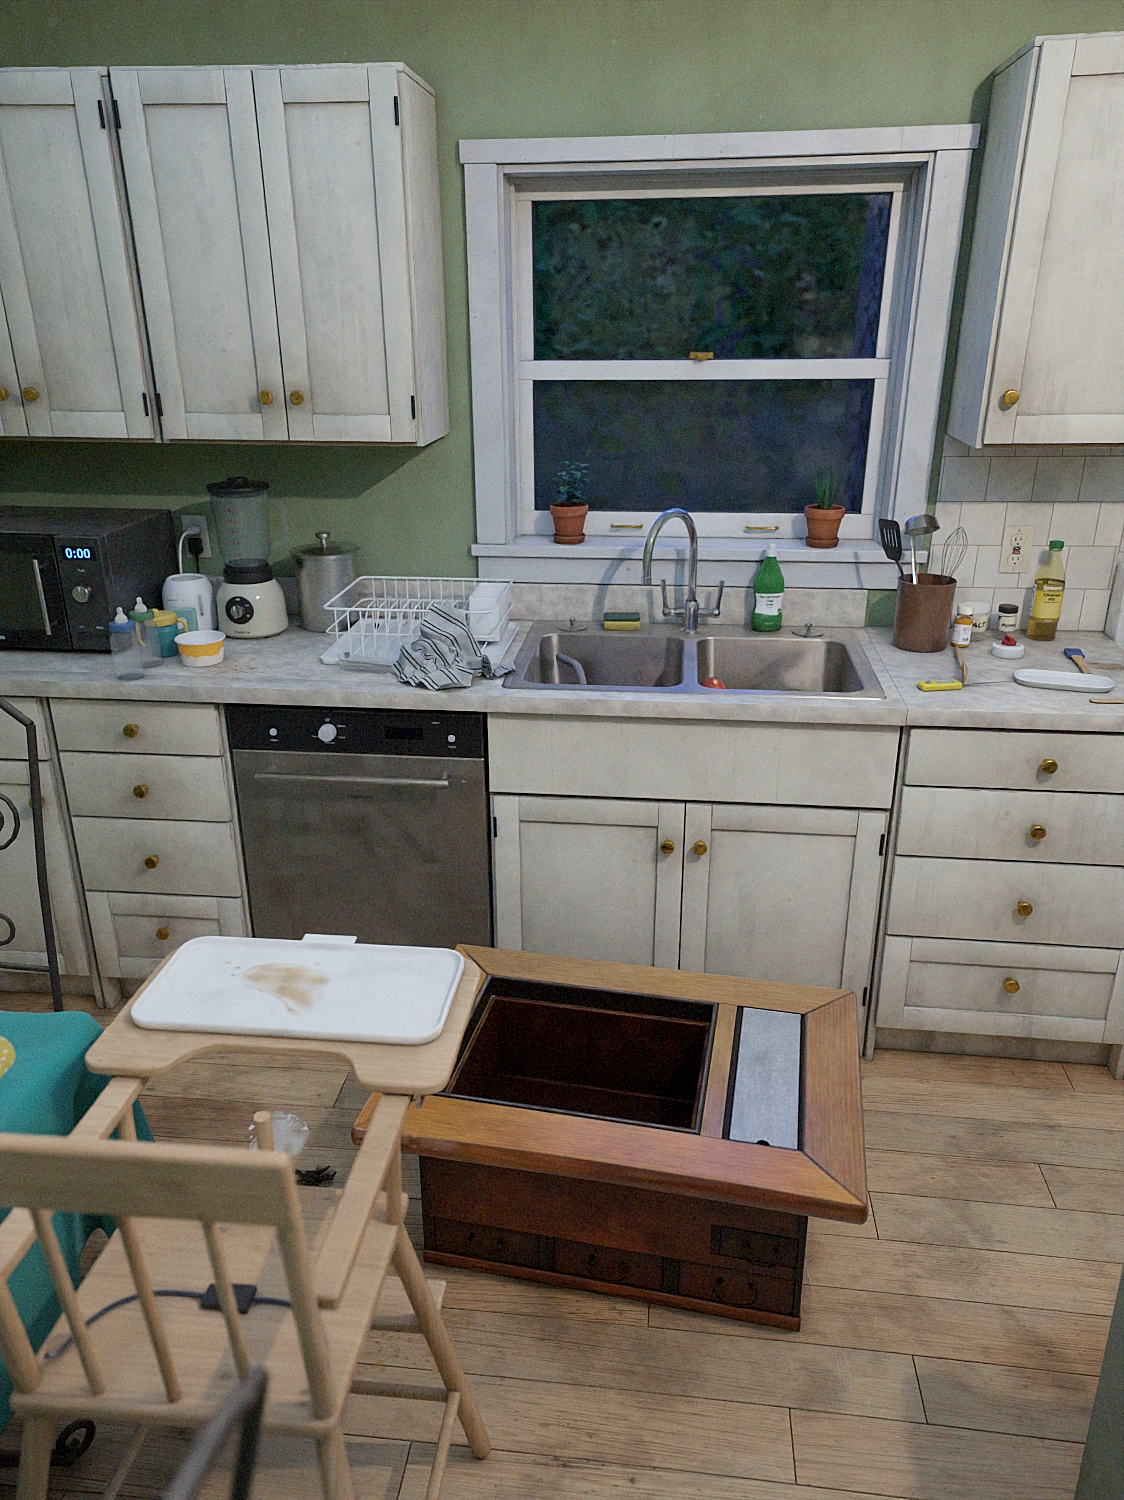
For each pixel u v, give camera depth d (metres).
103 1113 1.368
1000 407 2.368
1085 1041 2.562
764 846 2.496
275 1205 1.013
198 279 2.468
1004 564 2.796
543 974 2.345
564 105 2.547
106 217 2.436
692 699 2.369
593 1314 2.012
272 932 2.740
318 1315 1.112
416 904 2.662
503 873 2.591
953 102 2.461
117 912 2.756
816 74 2.471
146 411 2.575
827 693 2.393
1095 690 2.380
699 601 2.912
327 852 2.637
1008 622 2.749
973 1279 2.084
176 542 3.039
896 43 2.434
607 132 2.556
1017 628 2.856
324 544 2.858
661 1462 1.762
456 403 2.815
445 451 2.863
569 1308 2.024
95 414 2.598
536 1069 2.382
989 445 2.417
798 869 2.508
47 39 2.625
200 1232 1.416
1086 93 2.158
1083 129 2.179
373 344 2.474
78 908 2.777
